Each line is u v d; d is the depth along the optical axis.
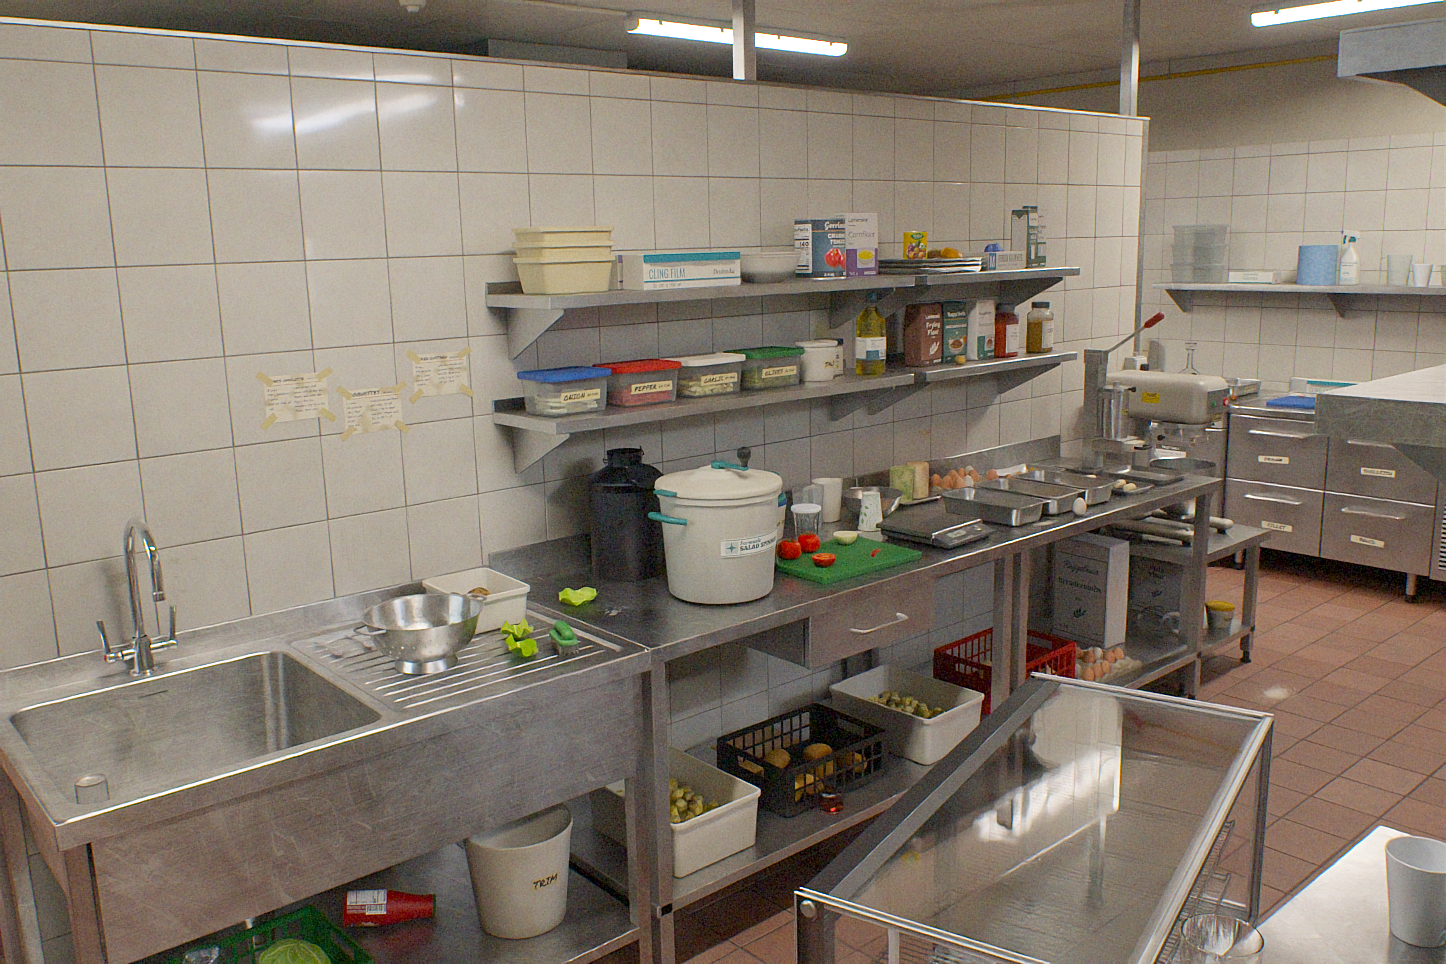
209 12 4.758
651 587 3.119
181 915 2.043
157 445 2.577
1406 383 1.010
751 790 3.092
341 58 2.725
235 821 2.085
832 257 3.529
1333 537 5.791
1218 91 6.602
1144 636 4.601
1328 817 3.601
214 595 2.700
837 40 5.733
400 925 2.792
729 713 3.816
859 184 3.881
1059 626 4.623
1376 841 1.677
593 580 3.196
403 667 2.551
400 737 2.269
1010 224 4.429
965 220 4.256
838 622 3.062
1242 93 6.504
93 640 2.544
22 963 2.531
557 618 2.881
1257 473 6.034
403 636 2.467
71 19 4.803
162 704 2.554
